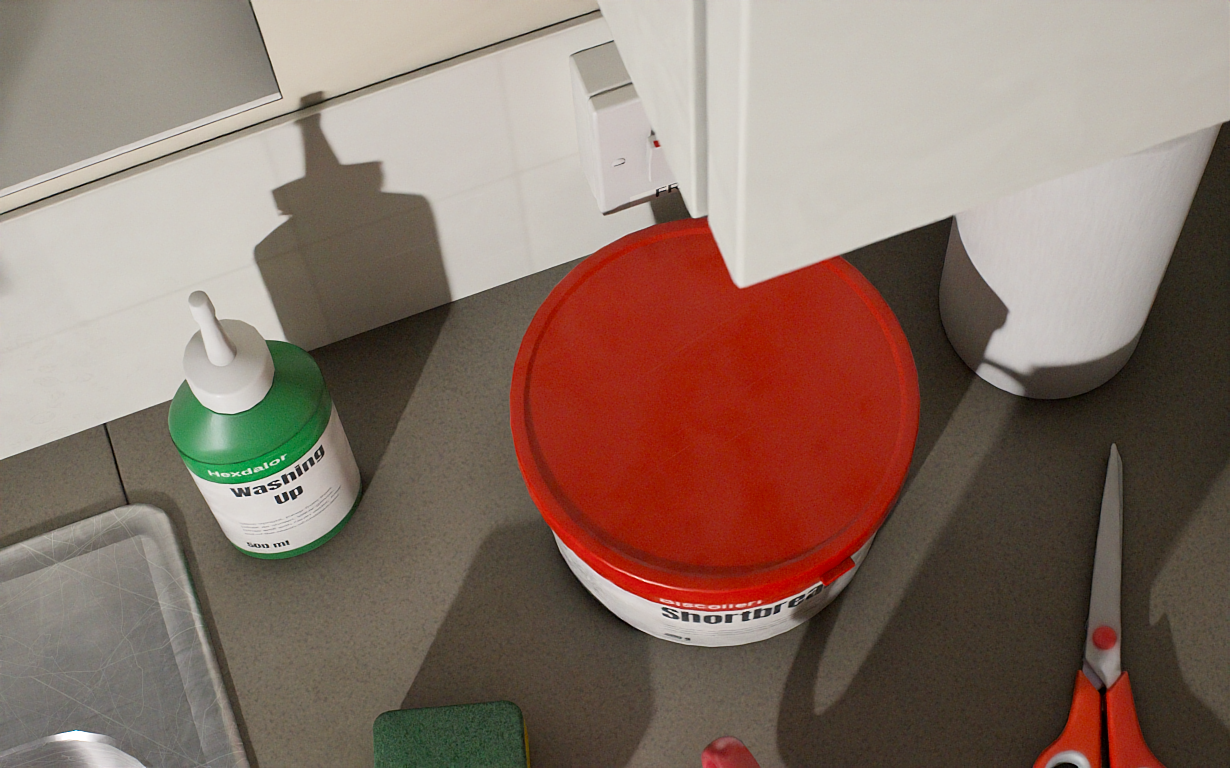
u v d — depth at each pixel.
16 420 0.980
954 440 0.987
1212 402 0.988
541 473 0.882
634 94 0.870
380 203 0.930
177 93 0.845
